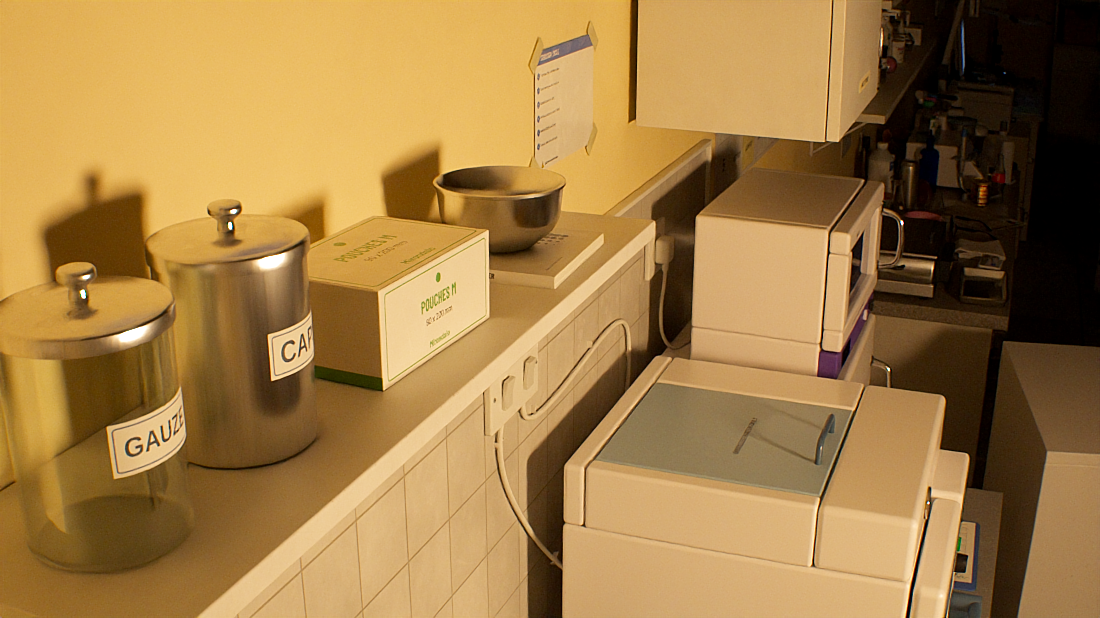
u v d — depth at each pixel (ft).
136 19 2.673
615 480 5.052
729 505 4.899
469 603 4.854
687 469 5.080
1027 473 8.360
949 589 5.340
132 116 2.709
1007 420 9.259
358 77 3.633
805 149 11.135
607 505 5.102
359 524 3.913
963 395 11.065
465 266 3.245
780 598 4.942
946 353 11.010
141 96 2.728
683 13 5.820
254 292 2.445
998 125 21.185
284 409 2.559
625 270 6.269
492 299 3.564
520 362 4.967
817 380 5.943
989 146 17.314
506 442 5.023
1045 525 7.967
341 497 2.465
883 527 4.687
